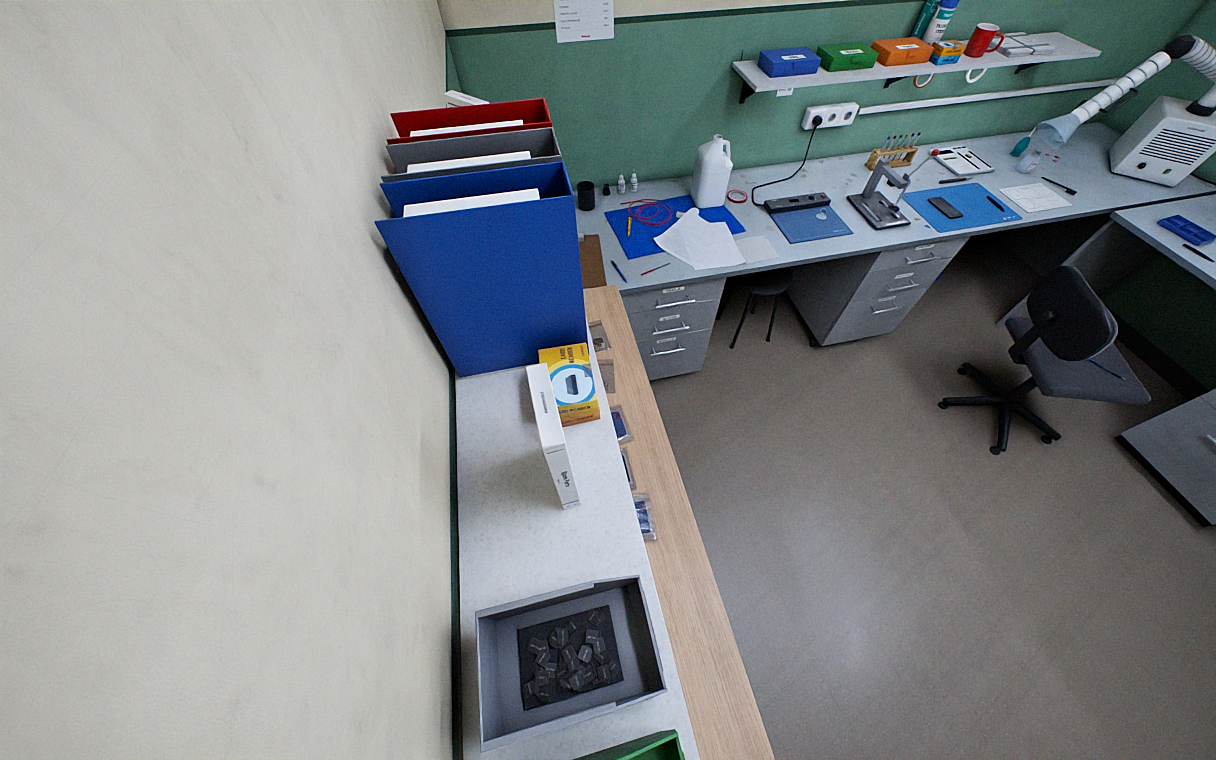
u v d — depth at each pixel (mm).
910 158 2140
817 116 1953
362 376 357
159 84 207
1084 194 2025
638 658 444
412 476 421
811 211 1922
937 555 1845
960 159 2161
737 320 2617
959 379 2377
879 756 1469
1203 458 1836
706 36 1631
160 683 155
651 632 431
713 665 832
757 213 1919
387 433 384
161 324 183
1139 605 1741
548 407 408
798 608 1725
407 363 468
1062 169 2149
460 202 457
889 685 1583
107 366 158
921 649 1648
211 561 185
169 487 172
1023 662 1627
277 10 335
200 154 224
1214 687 1587
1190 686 1588
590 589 446
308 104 356
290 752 207
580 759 389
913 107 2067
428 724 354
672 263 1723
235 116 259
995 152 2240
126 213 177
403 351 463
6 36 146
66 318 148
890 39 1741
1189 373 2287
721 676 822
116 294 166
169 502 171
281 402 250
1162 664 1626
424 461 462
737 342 2517
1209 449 1813
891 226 1851
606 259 1733
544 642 443
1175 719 1532
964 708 1546
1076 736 1503
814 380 2366
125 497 155
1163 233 1859
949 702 1555
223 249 228
